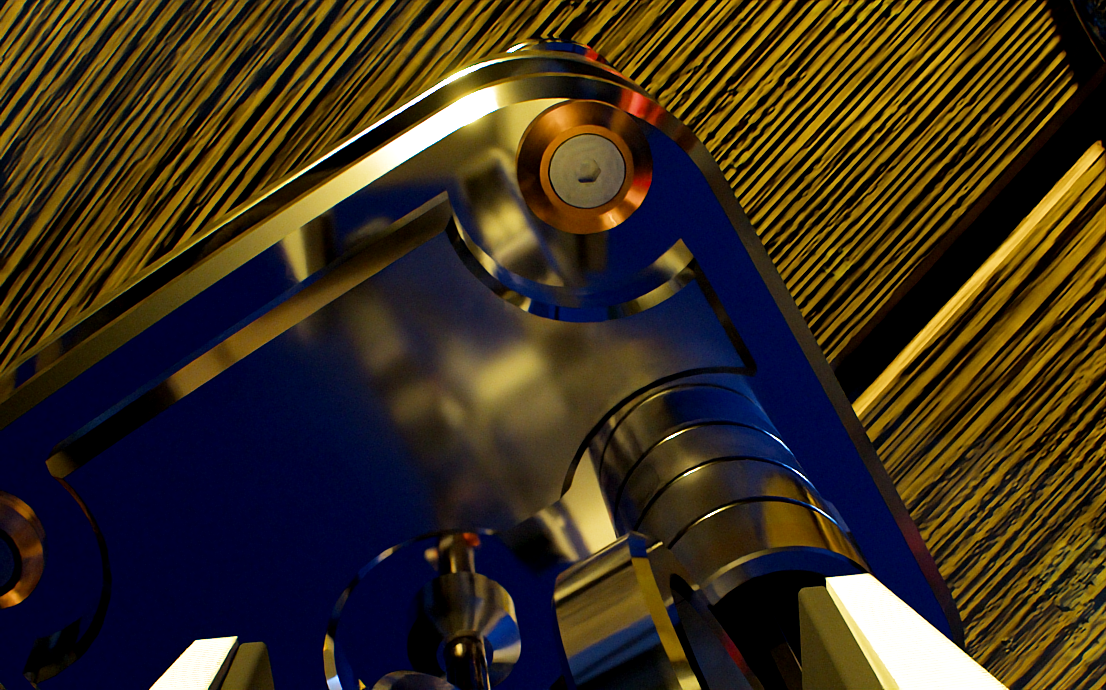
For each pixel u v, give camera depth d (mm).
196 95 177
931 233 200
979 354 209
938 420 212
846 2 185
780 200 195
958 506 219
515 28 180
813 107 190
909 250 201
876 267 201
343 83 179
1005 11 188
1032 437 216
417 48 179
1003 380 211
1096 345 211
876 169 195
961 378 210
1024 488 219
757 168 193
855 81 190
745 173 193
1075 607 230
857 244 199
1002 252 204
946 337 207
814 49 187
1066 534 224
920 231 200
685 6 182
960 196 199
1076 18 190
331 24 176
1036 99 194
